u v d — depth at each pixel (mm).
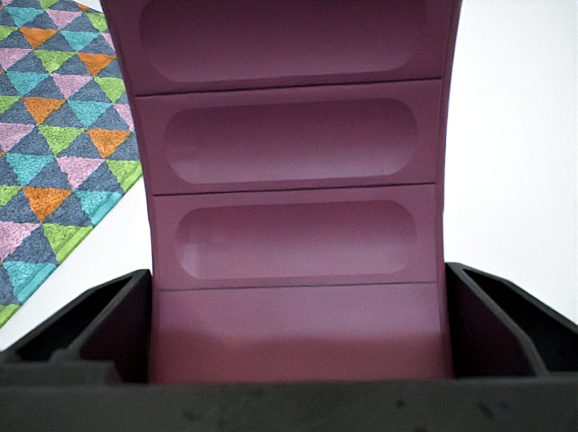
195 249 114
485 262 352
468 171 402
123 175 365
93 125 391
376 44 96
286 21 94
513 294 101
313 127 106
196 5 92
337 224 111
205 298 112
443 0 90
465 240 362
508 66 489
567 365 95
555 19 547
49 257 321
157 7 92
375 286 110
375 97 101
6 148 370
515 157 416
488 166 407
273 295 111
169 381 108
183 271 113
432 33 94
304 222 112
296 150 108
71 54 438
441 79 99
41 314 302
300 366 107
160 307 113
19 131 381
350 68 98
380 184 108
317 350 108
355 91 101
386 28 95
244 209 111
